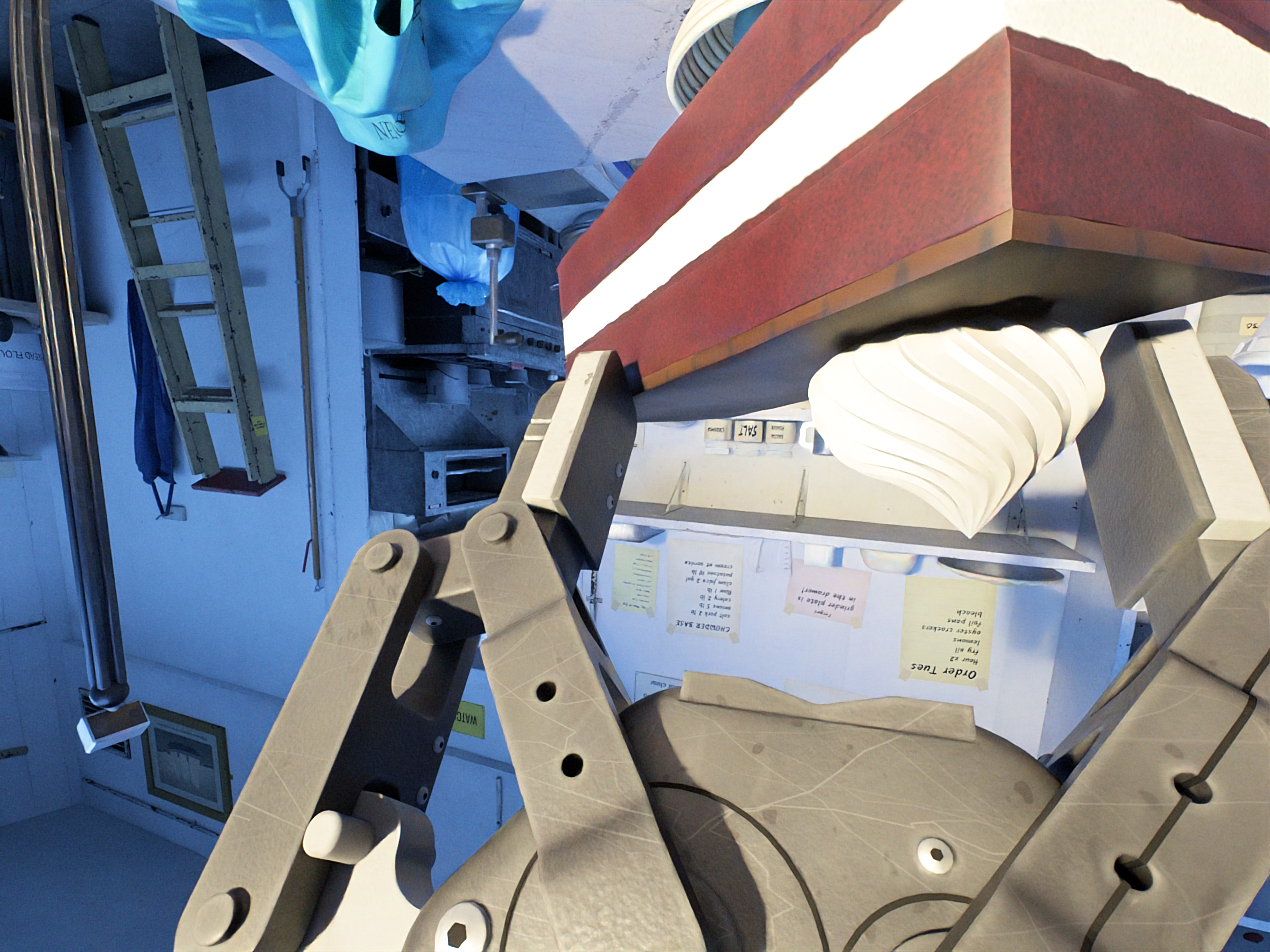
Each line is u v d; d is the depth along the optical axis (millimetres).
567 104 694
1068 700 1288
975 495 80
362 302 2707
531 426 109
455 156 844
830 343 85
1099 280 64
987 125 51
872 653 1552
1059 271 60
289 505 2276
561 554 98
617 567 1789
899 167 60
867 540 1261
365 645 84
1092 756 52
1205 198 62
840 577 1551
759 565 1628
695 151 92
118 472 2652
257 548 2383
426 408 3729
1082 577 1285
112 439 2631
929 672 1506
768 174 78
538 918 60
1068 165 53
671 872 52
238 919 66
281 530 2314
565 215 1222
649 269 110
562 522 97
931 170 57
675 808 63
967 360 72
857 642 1562
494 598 83
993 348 70
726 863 59
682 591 1723
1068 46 53
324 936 70
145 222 1989
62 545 2914
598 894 52
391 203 2597
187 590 2598
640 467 1713
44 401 2780
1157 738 51
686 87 561
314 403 2130
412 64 534
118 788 2977
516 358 3250
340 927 70
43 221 452
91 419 492
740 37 492
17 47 434
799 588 1595
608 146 796
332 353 2102
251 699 2469
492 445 4084
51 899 2371
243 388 2064
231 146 2104
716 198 89
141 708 550
